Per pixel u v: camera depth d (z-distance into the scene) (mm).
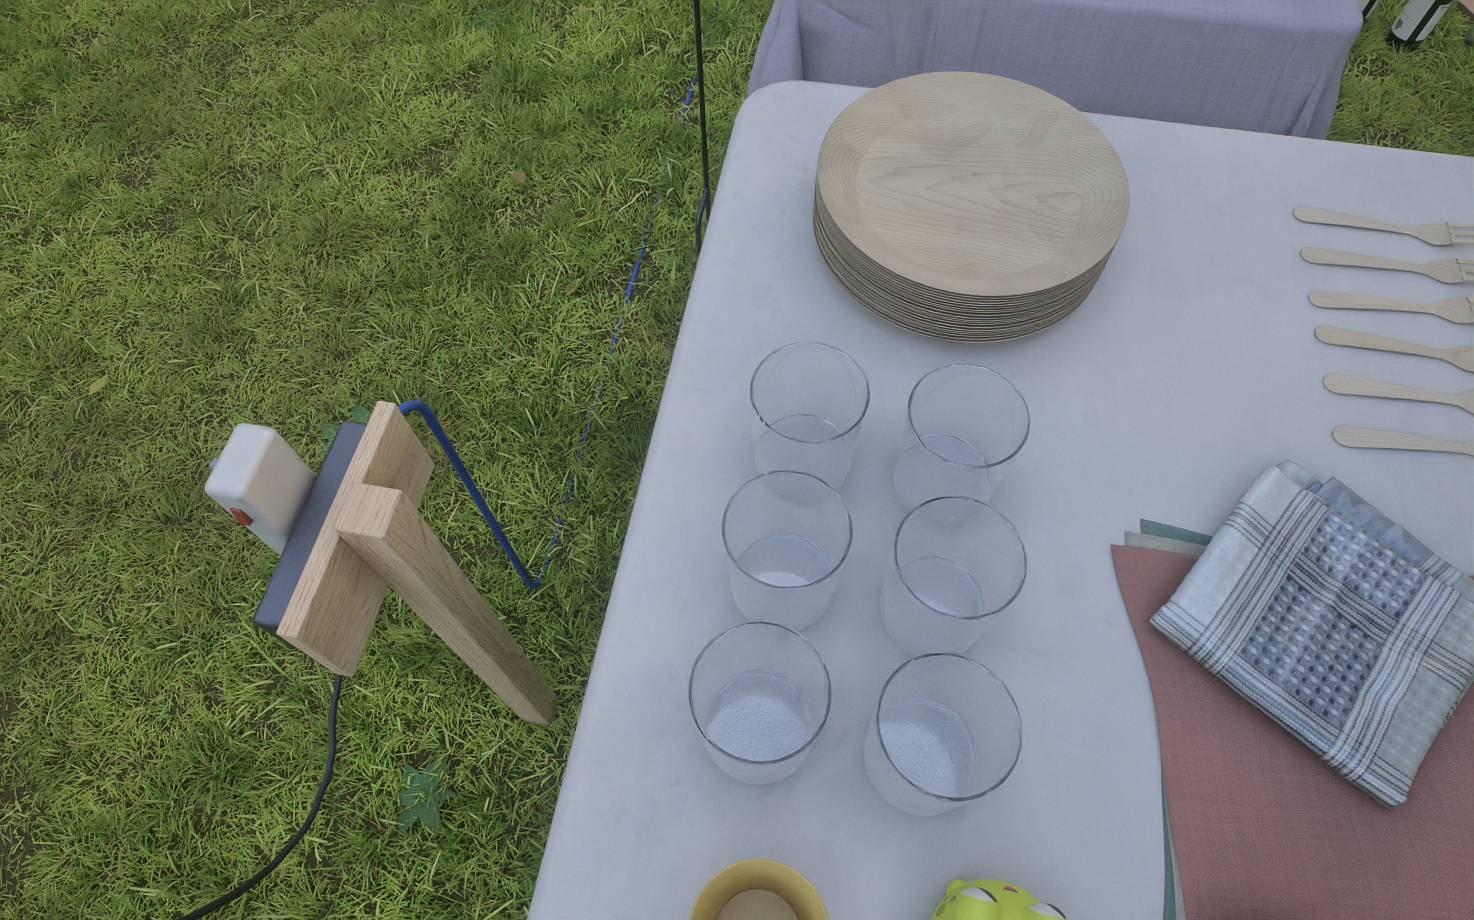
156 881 1209
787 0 1003
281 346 1652
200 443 1554
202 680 1337
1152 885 525
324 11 2147
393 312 1691
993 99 767
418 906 1173
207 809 1249
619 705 585
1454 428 673
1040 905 460
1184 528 638
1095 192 713
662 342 1621
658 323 1653
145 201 1847
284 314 1686
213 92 2024
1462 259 746
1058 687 584
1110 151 722
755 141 844
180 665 1357
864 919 520
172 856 1206
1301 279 748
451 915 1174
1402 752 537
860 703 582
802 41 1036
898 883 529
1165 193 800
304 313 1690
